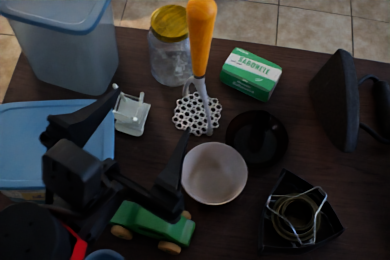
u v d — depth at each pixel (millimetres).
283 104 848
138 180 782
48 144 521
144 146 809
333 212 716
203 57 676
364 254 730
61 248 409
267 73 836
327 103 795
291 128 827
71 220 464
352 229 748
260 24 1914
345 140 739
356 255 729
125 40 905
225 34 1888
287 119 835
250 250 733
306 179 786
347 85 755
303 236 705
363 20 1938
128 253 729
